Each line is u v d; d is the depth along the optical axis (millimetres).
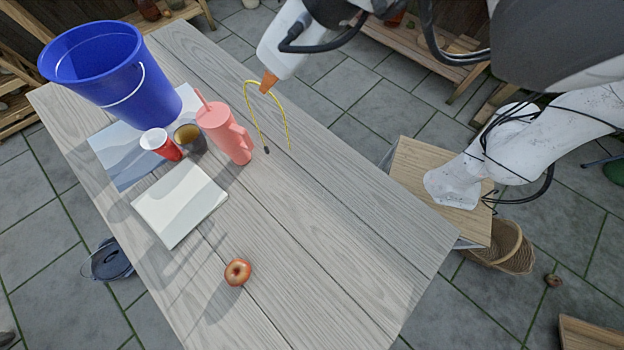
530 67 116
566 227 1361
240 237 593
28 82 1524
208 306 523
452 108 1781
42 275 1246
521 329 1134
